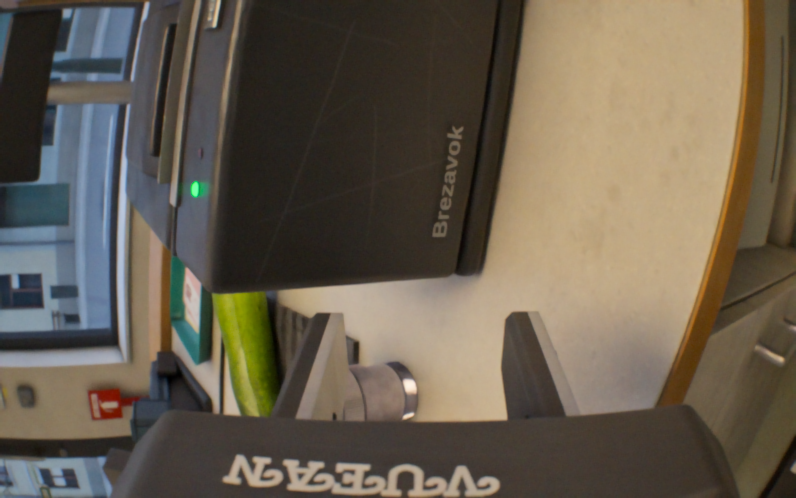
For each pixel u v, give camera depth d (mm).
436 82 221
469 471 76
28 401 1734
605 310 216
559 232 234
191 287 644
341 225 214
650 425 81
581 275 225
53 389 1849
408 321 319
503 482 74
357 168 211
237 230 190
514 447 80
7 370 1684
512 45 240
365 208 219
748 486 744
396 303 328
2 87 414
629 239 206
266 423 86
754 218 235
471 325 279
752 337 327
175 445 80
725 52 162
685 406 84
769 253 562
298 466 78
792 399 694
